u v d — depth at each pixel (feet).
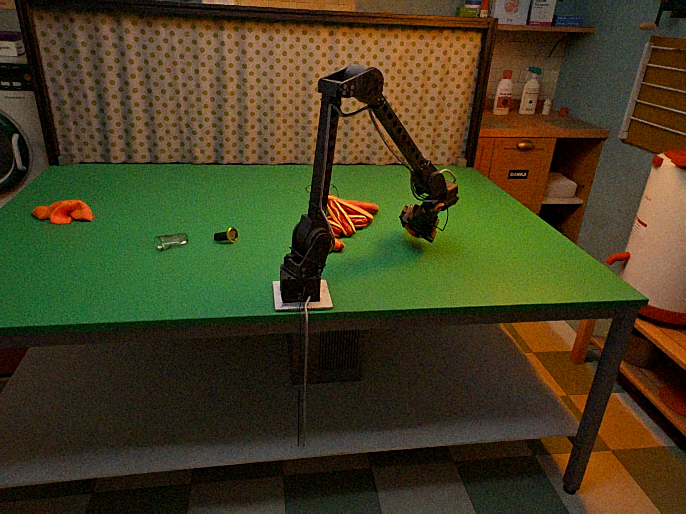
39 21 6.901
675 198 6.129
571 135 9.206
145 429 5.462
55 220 5.705
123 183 6.982
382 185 7.456
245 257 5.207
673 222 6.202
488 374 6.540
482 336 7.283
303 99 7.825
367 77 3.974
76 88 7.284
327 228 4.401
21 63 7.576
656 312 6.604
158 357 6.527
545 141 9.202
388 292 4.718
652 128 8.236
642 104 8.437
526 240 5.930
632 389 7.653
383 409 5.886
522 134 9.065
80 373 6.200
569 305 4.735
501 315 4.707
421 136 8.359
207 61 7.408
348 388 6.172
